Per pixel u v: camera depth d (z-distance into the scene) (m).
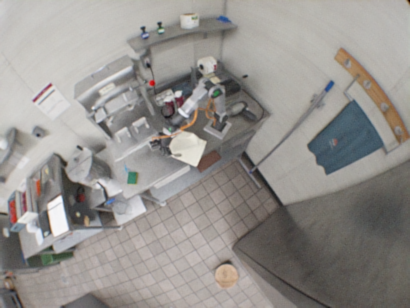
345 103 0.484
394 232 0.121
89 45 0.547
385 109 0.242
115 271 1.313
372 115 0.352
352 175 0.592
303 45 0.518
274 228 1.108
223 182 1.771
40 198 0.755
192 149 0.942
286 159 1.181
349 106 0.419
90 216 1.219
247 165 1.850
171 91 1.127
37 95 0.509
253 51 0.858
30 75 0.383
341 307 0.111
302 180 1.090
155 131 0.953
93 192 1.107
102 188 1.090
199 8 0.690
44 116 0.651
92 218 1.213
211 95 0.596
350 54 0.313
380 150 0.358
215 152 1.675
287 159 1.169
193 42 0.944
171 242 1.501
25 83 0.385
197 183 1.770
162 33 0.672
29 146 0.674
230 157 1.657
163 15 0.642
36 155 0.781
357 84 0.365
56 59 0.459
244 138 1.095
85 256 1.346
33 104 0.522
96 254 1.380
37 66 0.387
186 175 1.583
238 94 1.028
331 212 0.612
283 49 0.648
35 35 0.242
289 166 1.183
